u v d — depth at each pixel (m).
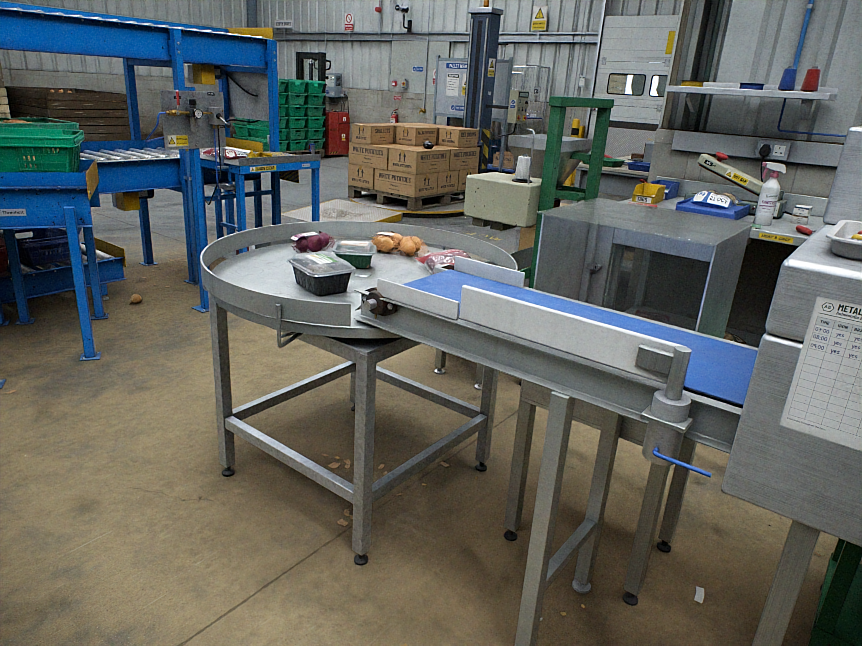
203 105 3.430
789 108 3.106
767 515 2.205
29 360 3.013
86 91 10.615
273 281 1.921
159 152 4.165
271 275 1.977
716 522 2.152
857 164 1.149
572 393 1.293
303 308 1.573
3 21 3.108
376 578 1.819
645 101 9.090
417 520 2.071
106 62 11.651
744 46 3.159
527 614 1.497
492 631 1.665
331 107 13.054
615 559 1.949
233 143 4.666
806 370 0.928
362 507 1.784
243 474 2.254
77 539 1.898
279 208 4.671
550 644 1.636
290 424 2.597
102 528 1.949
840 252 0.934
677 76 3.331
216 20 13.130
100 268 3.814
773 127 3.168
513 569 1.883
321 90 10.828
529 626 1.503
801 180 3.098
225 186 4.378
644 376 1.173
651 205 2.998
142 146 4.289
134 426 2.513
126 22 3.533
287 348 3.321
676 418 1.109
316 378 2.475
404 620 1.682
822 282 0.888
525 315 1.302
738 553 2.010
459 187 7.258
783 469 0.983
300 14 13.050
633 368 1.182
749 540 2.073
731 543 2.054
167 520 2.001
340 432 2.561
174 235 5.446
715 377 1.208
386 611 1.707
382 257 2.258
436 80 8.786
